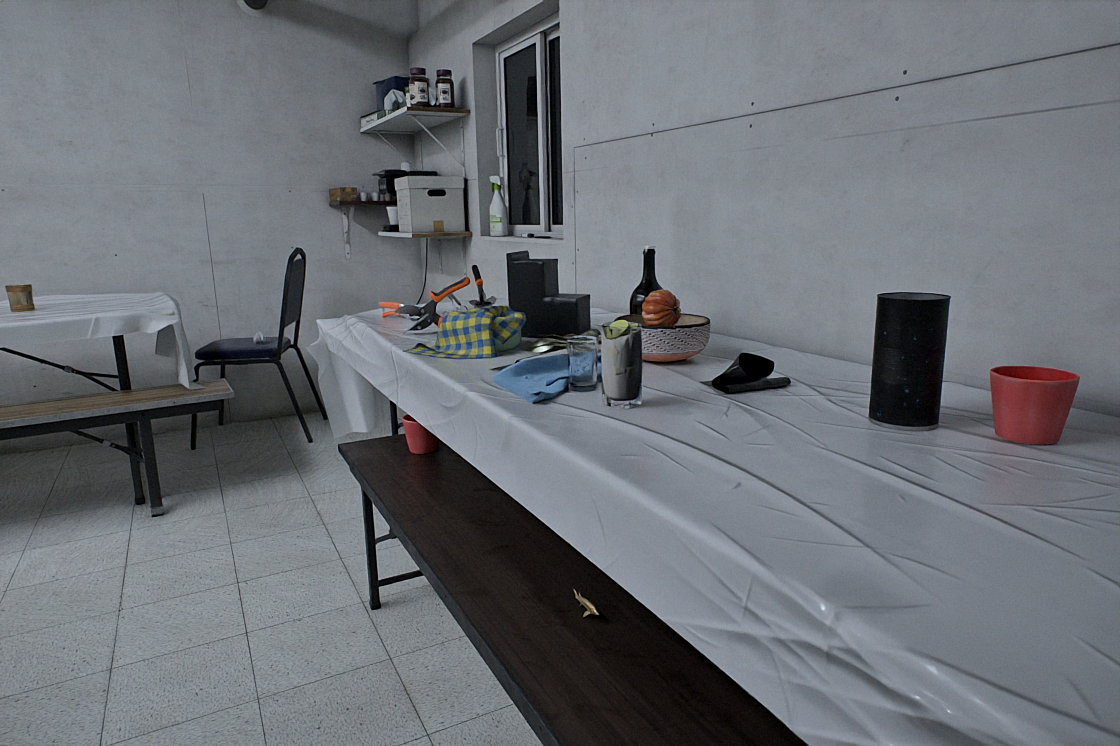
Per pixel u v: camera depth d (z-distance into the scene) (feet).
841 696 1.973
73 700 5.498
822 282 5.265
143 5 11.208
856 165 4.896
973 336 4.310
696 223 6.454
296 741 5.001
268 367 12.966
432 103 11.432
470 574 4.286
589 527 3.216
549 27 9.328
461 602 3.980
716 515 2.596
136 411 8.518
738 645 2.366
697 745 2.889
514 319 5.840
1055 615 1.974
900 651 1.748
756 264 5.843
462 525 4.963
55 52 10.819
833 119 5.021
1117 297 3.638
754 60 5.615
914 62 4.448
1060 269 3.851
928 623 1.918
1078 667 1.758
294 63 12.304
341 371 8.423
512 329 5.796
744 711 3.078
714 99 6.065
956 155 4.278
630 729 2.984
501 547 4.624
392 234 11.853
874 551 2.347
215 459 10.889
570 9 7.956
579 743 2.911
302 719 5.215
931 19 4.325
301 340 13.147
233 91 11.959
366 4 12.667
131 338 11.905
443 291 6.682
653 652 3.496
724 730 2.969
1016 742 1.522
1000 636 1.879
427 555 4.537
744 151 5.820
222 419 12.667
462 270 11.944
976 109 4.147
